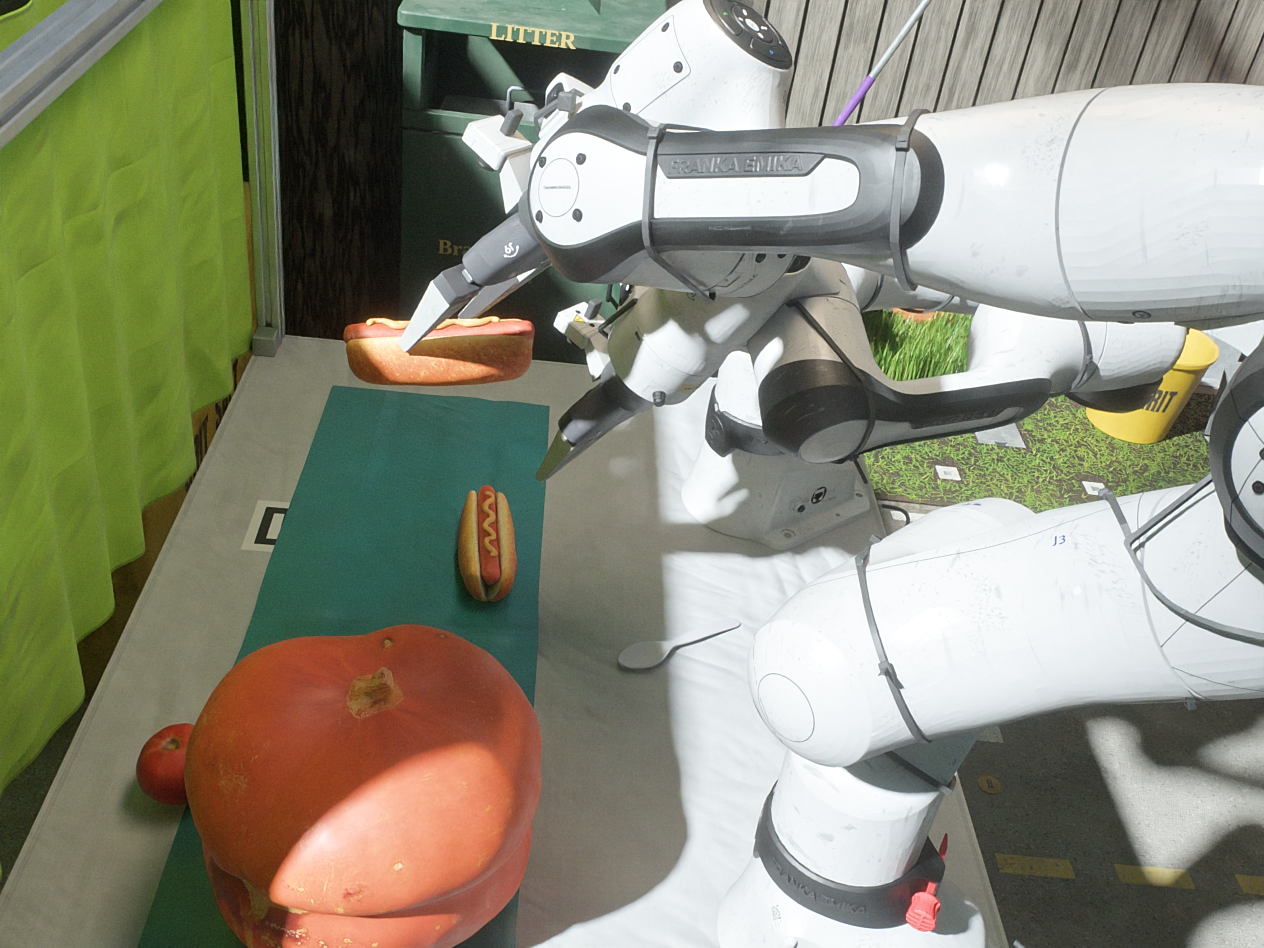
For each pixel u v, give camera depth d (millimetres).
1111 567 625
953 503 2774
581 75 2713
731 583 1330
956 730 715
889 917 870
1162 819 2084
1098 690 652
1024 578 664
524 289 2508
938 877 883
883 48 3272
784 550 1389
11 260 910
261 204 1506
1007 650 668
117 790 1016
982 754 2155
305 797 803
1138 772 2166
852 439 972
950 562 700
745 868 972
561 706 1153
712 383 1669
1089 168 550
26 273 940
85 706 1995
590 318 1092
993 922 1017
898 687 691
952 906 917
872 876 853
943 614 687
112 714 1080
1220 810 2117
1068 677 655
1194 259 530
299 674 865
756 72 743
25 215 923
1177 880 1980
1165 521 614
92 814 994
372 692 854
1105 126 552
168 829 992
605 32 2232
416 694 876
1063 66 3298
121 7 920
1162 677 618
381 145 2755
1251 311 548
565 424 1081
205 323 1421
